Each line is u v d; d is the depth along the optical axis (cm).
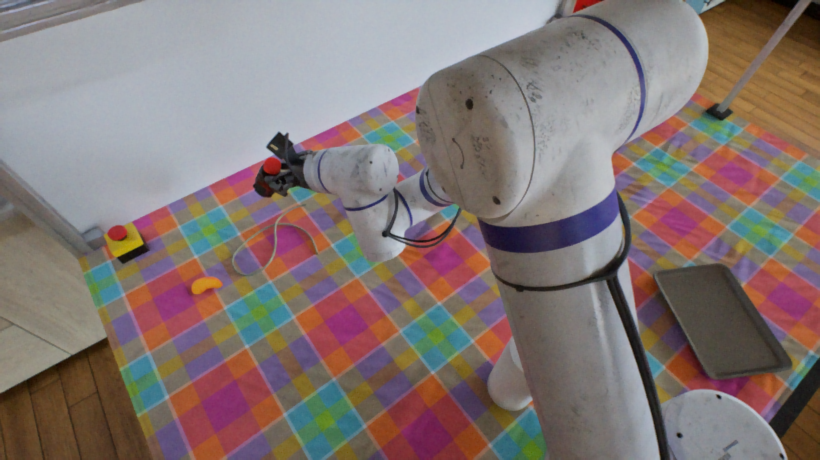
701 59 38.1
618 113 34.7
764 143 136.0
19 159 89.4
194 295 103.3
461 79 31.5
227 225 115.4
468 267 108.6
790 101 293.2
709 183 126.0
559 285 38.2
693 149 134.2
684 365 94.8
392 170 83.8
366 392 90.7
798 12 115.5
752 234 115.6
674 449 59.9
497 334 98.4
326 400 89.7
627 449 46.1
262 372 92.9
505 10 152.6
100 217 109.4
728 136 137.7
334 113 134.9
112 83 90.5
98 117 93.3
